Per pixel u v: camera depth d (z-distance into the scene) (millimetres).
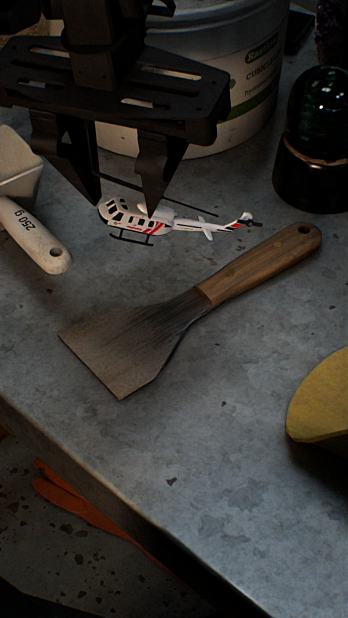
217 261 848
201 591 694
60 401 759
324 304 815
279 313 810
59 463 752
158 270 843
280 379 767
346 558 669
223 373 772
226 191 904
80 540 1216
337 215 881
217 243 862
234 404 754
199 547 678
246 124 932
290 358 780
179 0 913
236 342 792
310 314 808
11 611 450
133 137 916
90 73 665
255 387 763
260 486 707
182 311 804
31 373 777
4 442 1311
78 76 671
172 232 872
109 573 1187
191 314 801
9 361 785
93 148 752
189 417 747
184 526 688
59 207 896
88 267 848
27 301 825
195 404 754
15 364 783
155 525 691
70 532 1224
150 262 850
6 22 317
